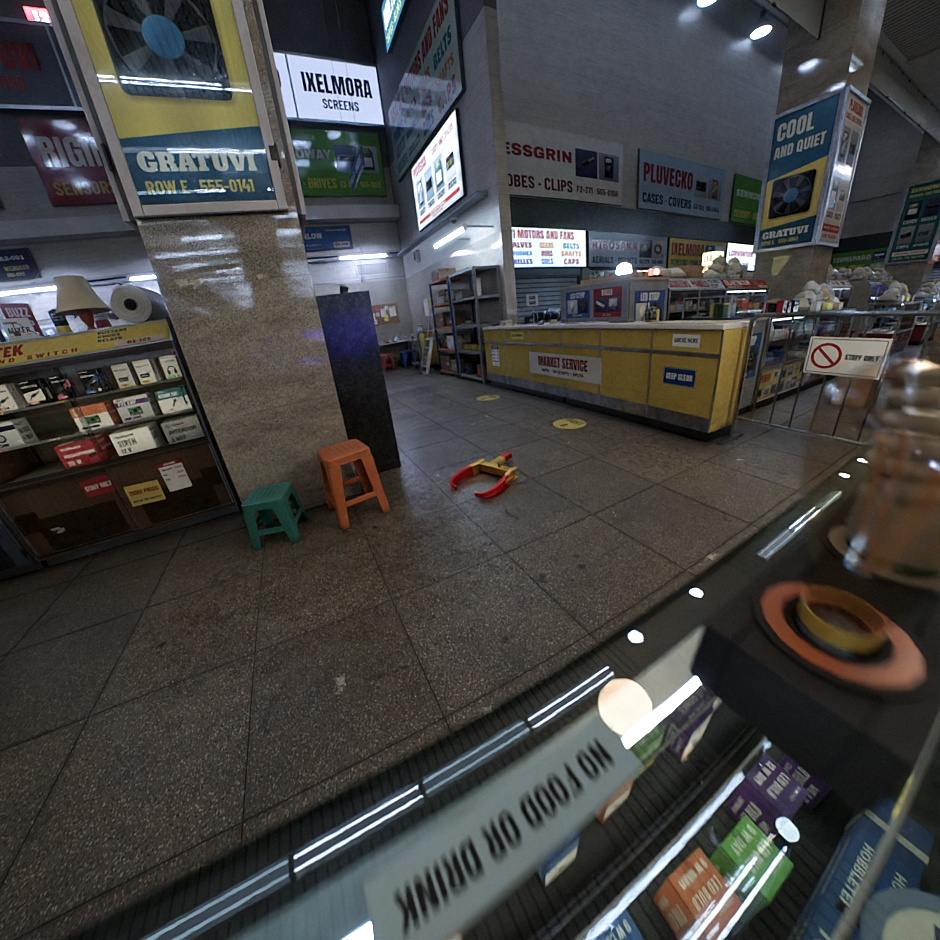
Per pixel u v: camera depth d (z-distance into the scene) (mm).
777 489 1940
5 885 670
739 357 2498
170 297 1645
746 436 2729
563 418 3663
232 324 1820
